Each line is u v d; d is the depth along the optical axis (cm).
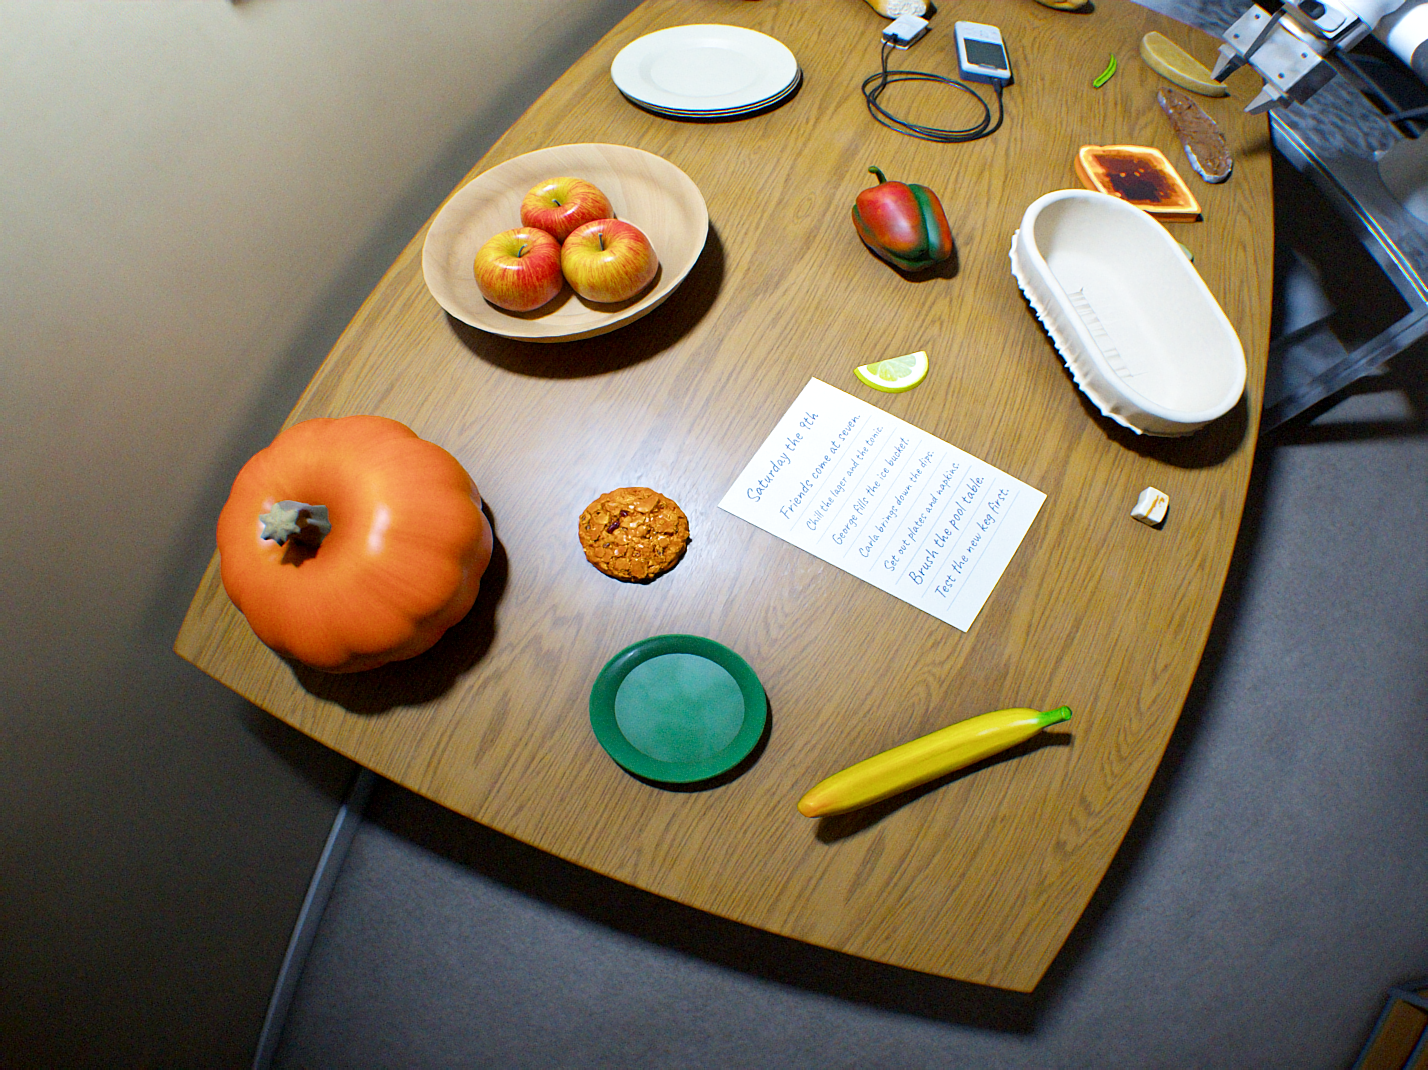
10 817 44.3
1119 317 64.2
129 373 47.7
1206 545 59.9
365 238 68.2
